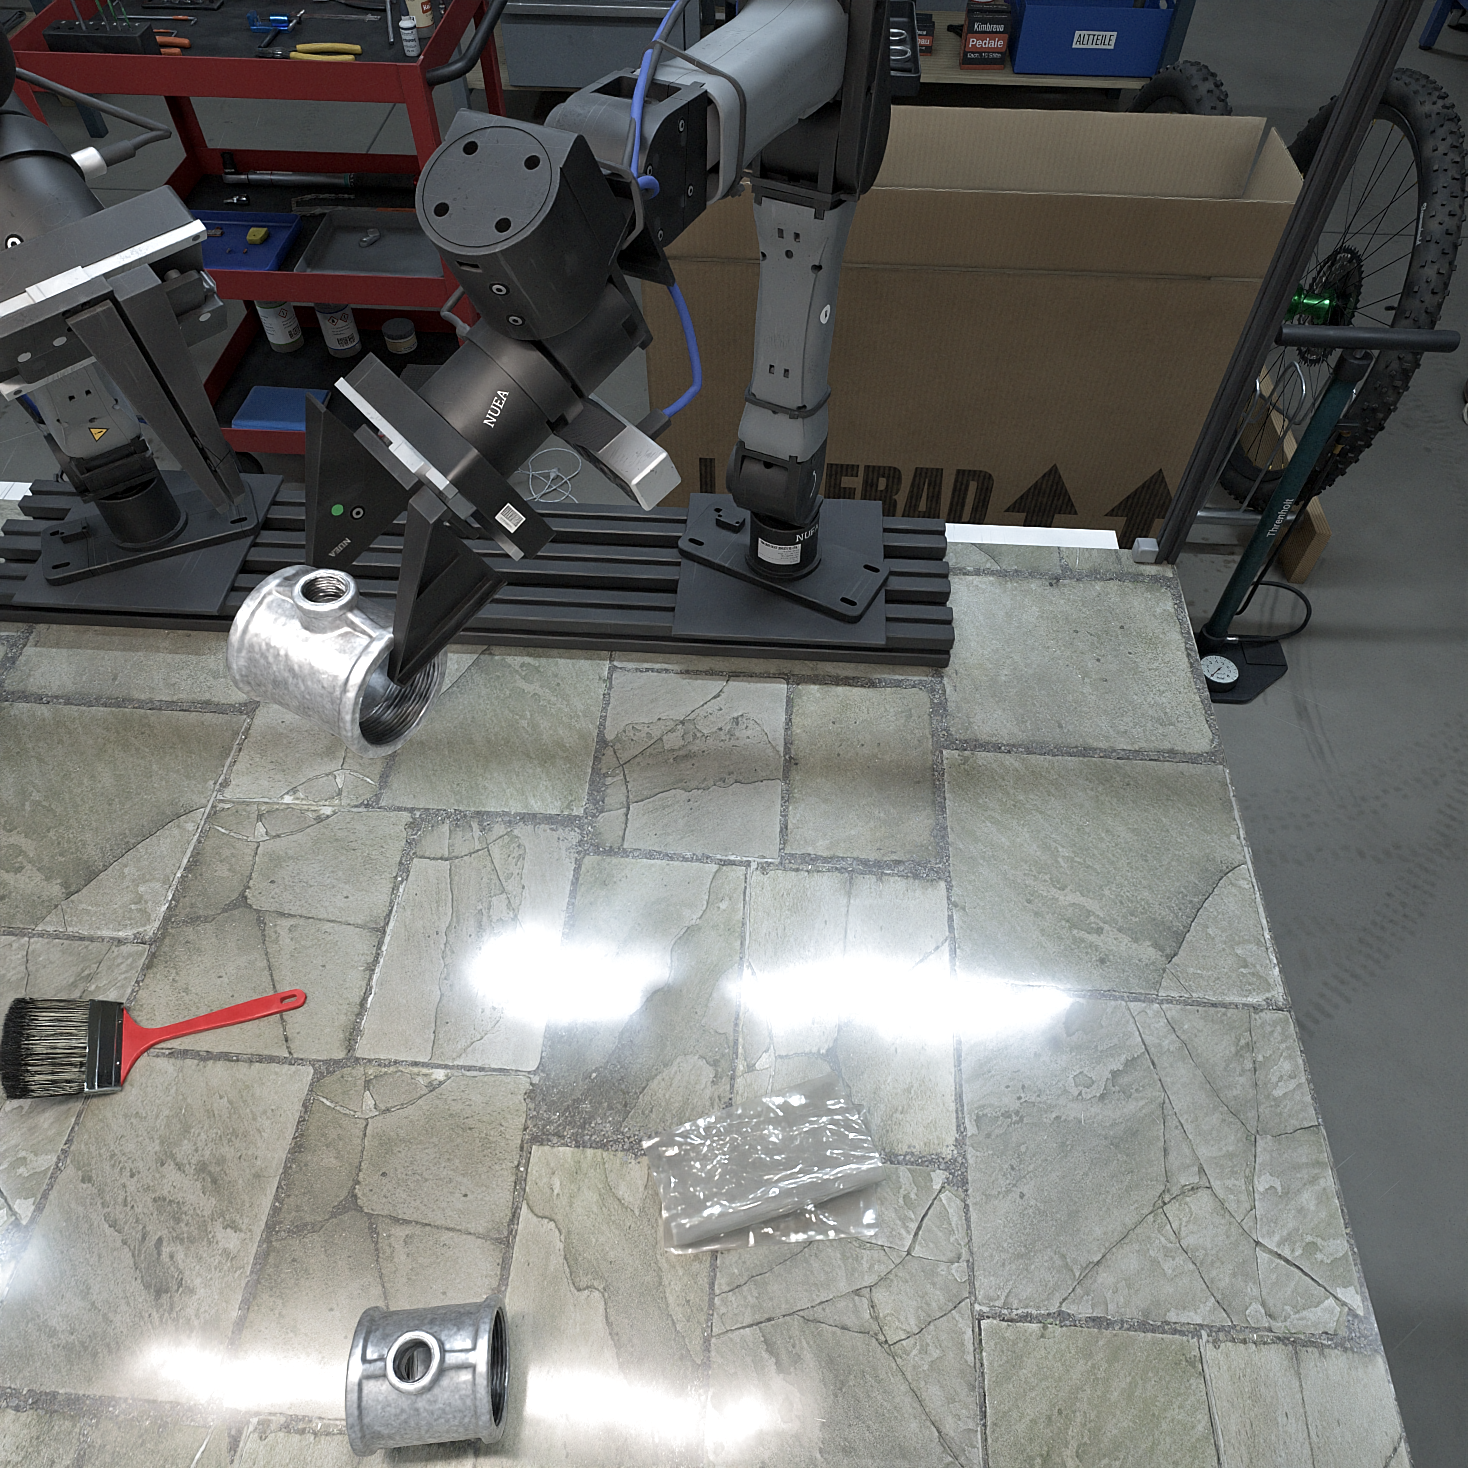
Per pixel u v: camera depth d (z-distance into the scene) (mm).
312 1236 691
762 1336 658
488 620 971
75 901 836
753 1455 621
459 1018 780
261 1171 715
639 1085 751
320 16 1785
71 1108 740
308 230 2010
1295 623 2045
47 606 970
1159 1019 782
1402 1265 1368
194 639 1003
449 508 480
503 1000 789
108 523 978
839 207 720
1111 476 1562
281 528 1068
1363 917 1668
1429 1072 1520
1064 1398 639
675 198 525
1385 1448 624
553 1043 769
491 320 466
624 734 938
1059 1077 756
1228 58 3622
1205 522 2074
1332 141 753
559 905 836
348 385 507
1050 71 3005
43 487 1071
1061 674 981
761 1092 748
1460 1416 1270
